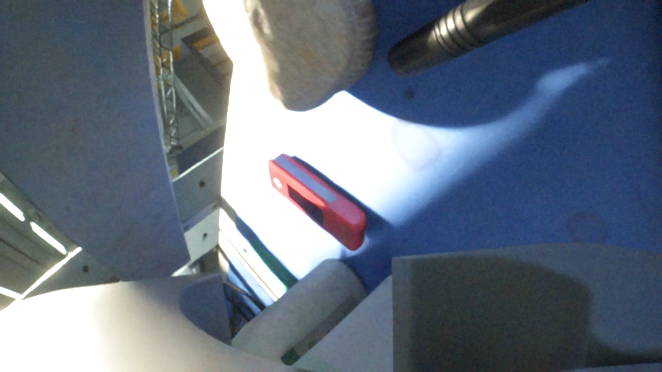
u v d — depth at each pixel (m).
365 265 0.300
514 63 0.120
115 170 0.207
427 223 0.212
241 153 0.362
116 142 0.187
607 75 0.094
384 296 0.229
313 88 0.168
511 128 0.137
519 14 0.088
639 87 0.087
